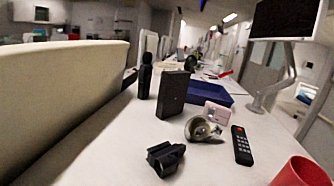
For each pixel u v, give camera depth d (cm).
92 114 39.9
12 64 13.0
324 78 113.5
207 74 116.4
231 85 95.7
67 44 22.9
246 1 263.9
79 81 29.1
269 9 49.3
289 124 277.5
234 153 30.4
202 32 929.3
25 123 17.2
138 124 36.9
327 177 13.5
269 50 250.6
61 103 25.1
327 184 12.9
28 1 305.8
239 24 478.4
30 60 15.6
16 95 14.7
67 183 17.6
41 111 20.2
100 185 19.0
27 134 17.9
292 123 284.9
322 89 115.3
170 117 43.2
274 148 34.1
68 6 473.1
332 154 94.2
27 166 18.5
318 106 122.5
